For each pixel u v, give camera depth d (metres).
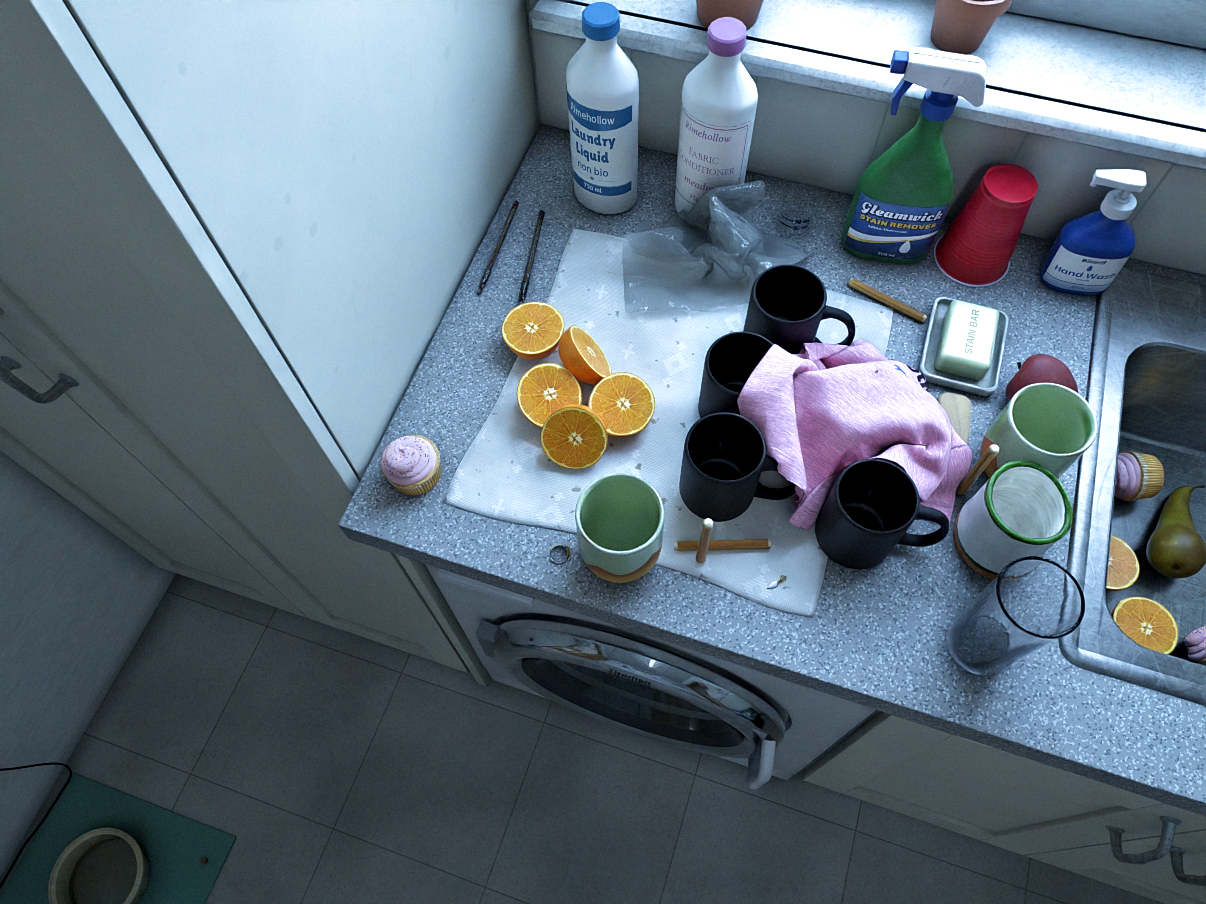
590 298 1.070
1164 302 1.046
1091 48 0.971
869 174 0.993
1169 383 1.068
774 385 0.879
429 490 0.959
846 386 0.886
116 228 0.620
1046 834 1.286
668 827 1.645
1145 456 1.087
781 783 1.675
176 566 1.739
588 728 1.729
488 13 0.959
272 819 1.668
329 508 1.045
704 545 0.867
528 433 0.988
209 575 1.728
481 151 1.046
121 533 1.623
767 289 0.994
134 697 1.777
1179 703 0.841
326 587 1.481
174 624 1.843
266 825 1.663
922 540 0.898
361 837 1.650
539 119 1.206
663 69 1.061
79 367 0.908
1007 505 0.923
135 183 0.561
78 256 0.698
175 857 1.639
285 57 0.649
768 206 1.130
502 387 1.017
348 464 0.942
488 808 1.667
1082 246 0.989
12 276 0.776
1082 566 0.901
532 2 1.040
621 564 0.828
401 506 0.953
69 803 1.686
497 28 0.992
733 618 0.888
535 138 1.193
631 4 1.022
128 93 0.519
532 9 1.028
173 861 1.636
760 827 1.641
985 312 1.003
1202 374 1.040
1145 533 1.099
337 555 1.265
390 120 0.821
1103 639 0.868
